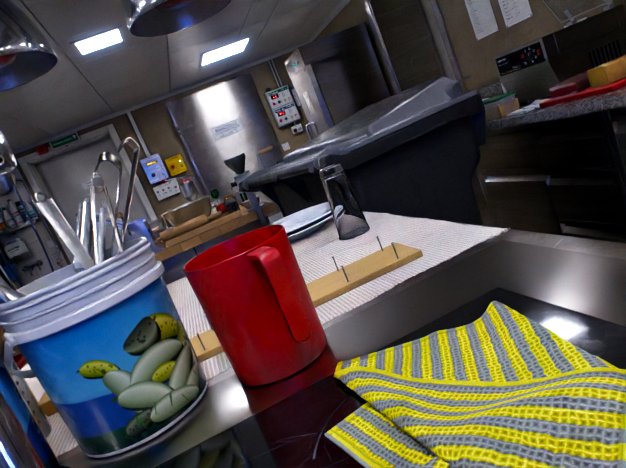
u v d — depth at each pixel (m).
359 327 0.699
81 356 0.585
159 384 0.625
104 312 0.589
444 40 3.719
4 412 0.570
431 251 0.885
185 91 6.010
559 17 2.730
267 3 3.982
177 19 1.383
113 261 0.599
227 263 0.598
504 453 0.346
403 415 0.433
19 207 5.553
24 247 5.604
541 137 2.184
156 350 0.627
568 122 1.987
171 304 0.678
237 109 6.094
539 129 2.145
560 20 2.732
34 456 0.584
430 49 4.708
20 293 0.618
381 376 0.518
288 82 6.313
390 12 4.577
